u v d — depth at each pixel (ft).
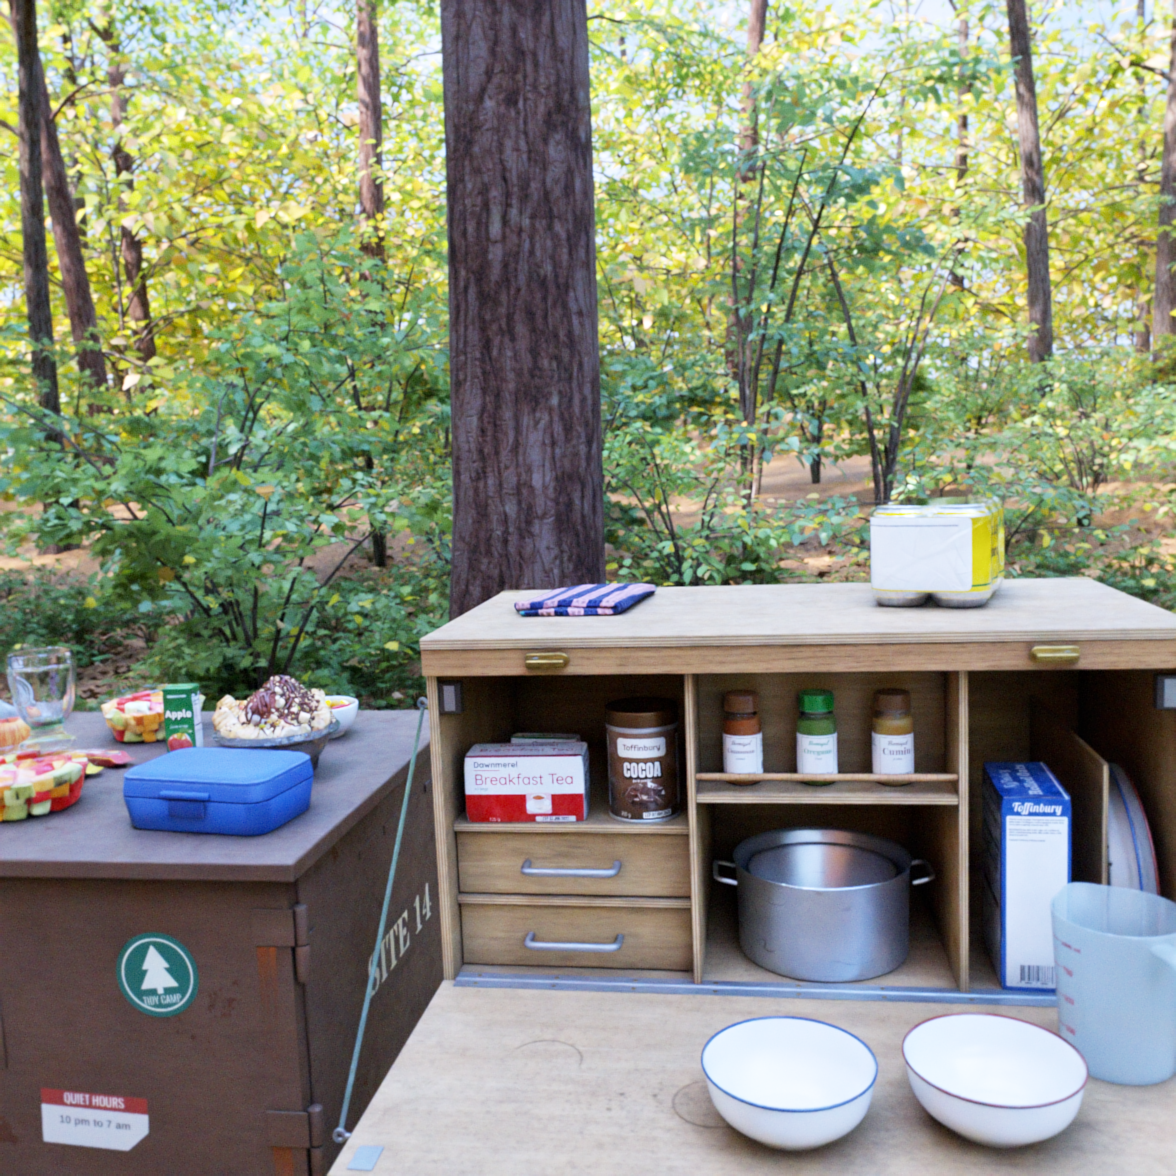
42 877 4.319
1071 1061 3.220
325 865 4.593
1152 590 21.239
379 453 25.192
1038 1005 3.841
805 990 4.010
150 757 5.761
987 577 4.183
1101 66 74.144
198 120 67.469
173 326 104.798
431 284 106.529
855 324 45.103
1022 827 3.872
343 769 5.383
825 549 34.572
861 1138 3.156
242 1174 4.433
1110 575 22.346
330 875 4.642
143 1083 4.452
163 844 4.415
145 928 4.366
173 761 4.716
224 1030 4.367
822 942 4.046
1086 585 4.687
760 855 4.513
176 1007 4.385
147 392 54.449
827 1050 3.401
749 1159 3.085
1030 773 4.135
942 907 4.317
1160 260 76.411
